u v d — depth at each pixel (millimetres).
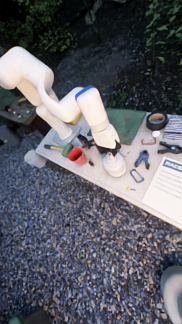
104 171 750
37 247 1440
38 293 1215
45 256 1360
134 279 1006
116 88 2248
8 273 1425
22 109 1824
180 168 599
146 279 979
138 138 767
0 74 410
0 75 413
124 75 2331
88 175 781
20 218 1703
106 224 1268
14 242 1579
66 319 1045
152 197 587
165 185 590
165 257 999
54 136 1071
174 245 1008
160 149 682
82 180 1622
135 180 649
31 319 998
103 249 1179
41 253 1383
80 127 1023
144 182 634
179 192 556
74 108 405
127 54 2657
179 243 1002
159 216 546
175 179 586
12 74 418
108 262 1123
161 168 632
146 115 824
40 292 1217
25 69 415
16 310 1225
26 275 1339
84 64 3082
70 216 1456
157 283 949
